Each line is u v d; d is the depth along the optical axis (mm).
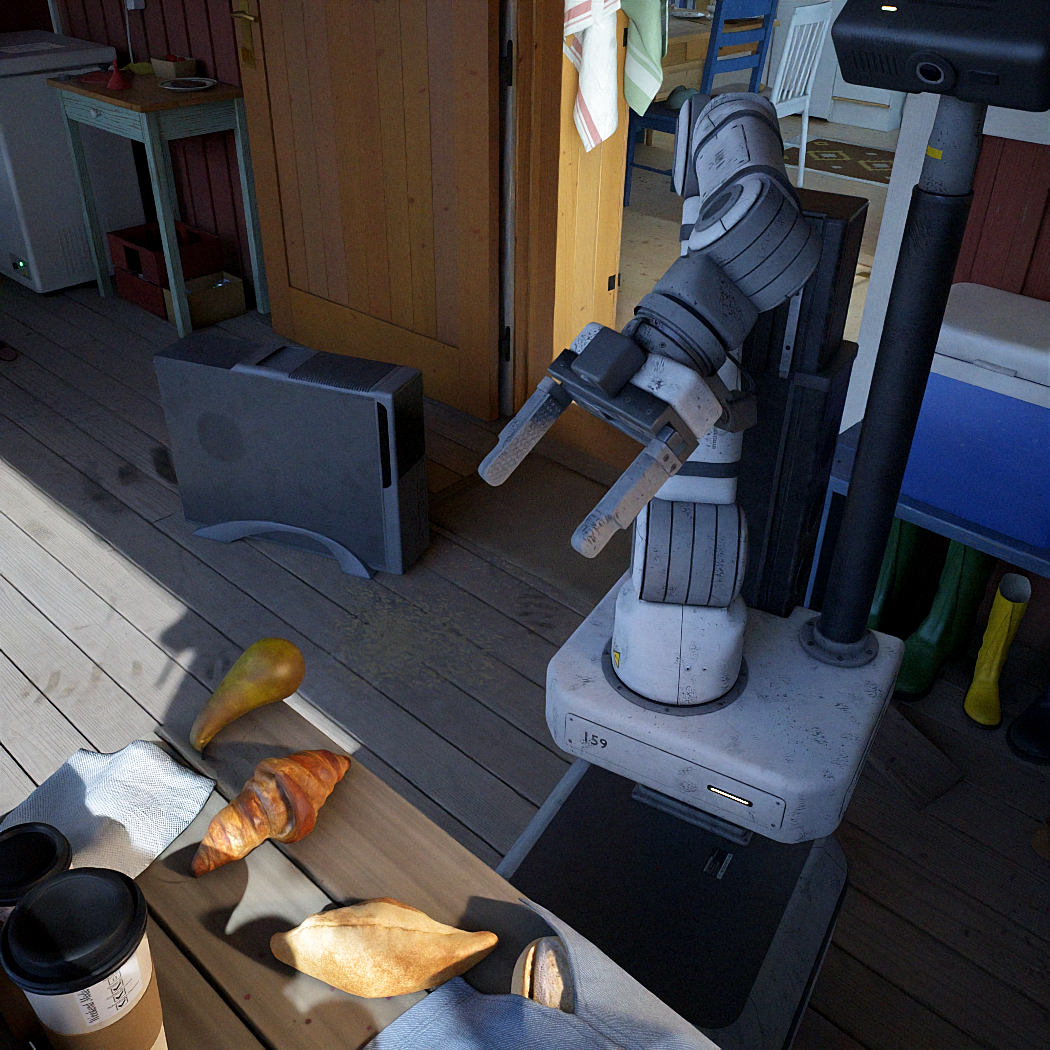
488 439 3041
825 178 5572
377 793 913
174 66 3503
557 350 3376
